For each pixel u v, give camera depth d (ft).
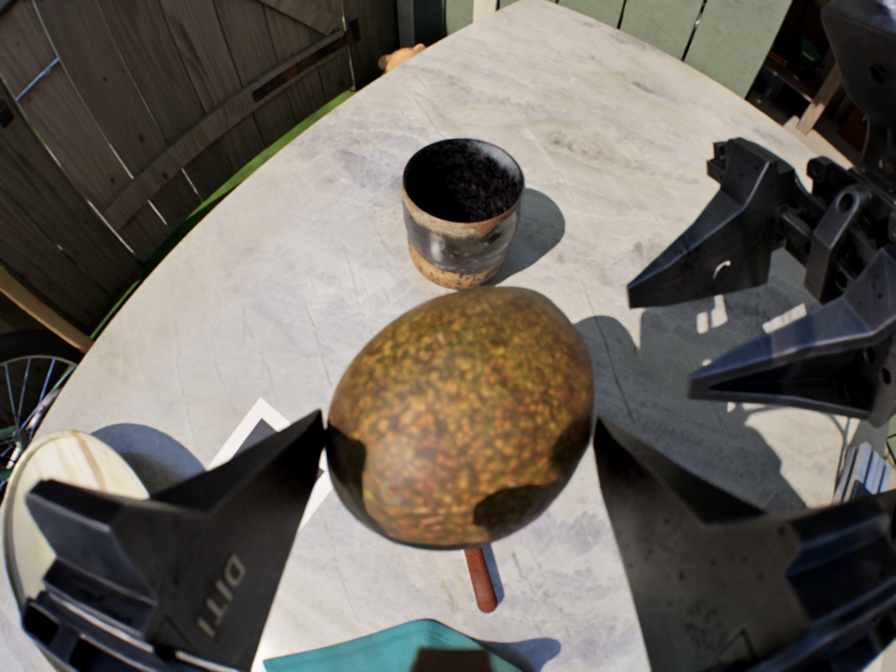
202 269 1.210
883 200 0.306
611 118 1.494
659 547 0.270
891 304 0.257
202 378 1.080
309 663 0.810
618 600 0.888
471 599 0.895
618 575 0.913
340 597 0.887
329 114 1.470
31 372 2.994
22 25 1.172
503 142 1.413
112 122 2.595
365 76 4.884
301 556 0.920
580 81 1.583
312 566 0.913
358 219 1.277
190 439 1.015
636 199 1.336
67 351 2.245
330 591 0.891
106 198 2.999
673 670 0.222
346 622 0.863
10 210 2.072
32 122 1.849
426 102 1.493
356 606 0.880
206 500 0.238
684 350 1.136
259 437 1.026
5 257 2.220
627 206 1.322
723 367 0.353
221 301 1.169
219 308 1.160
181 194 3.799
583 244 1.258
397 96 1.508
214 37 2.895
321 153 1.388
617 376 1.105
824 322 0.313
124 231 3.400
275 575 0.301
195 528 0.211
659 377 1.105
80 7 1.563
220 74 3.252
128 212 3.260
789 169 0.420
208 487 0.253
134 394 1.053
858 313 0.292
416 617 0.875
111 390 1.053
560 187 1.340
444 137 1.417
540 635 0.859
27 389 3.002
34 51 1.453
